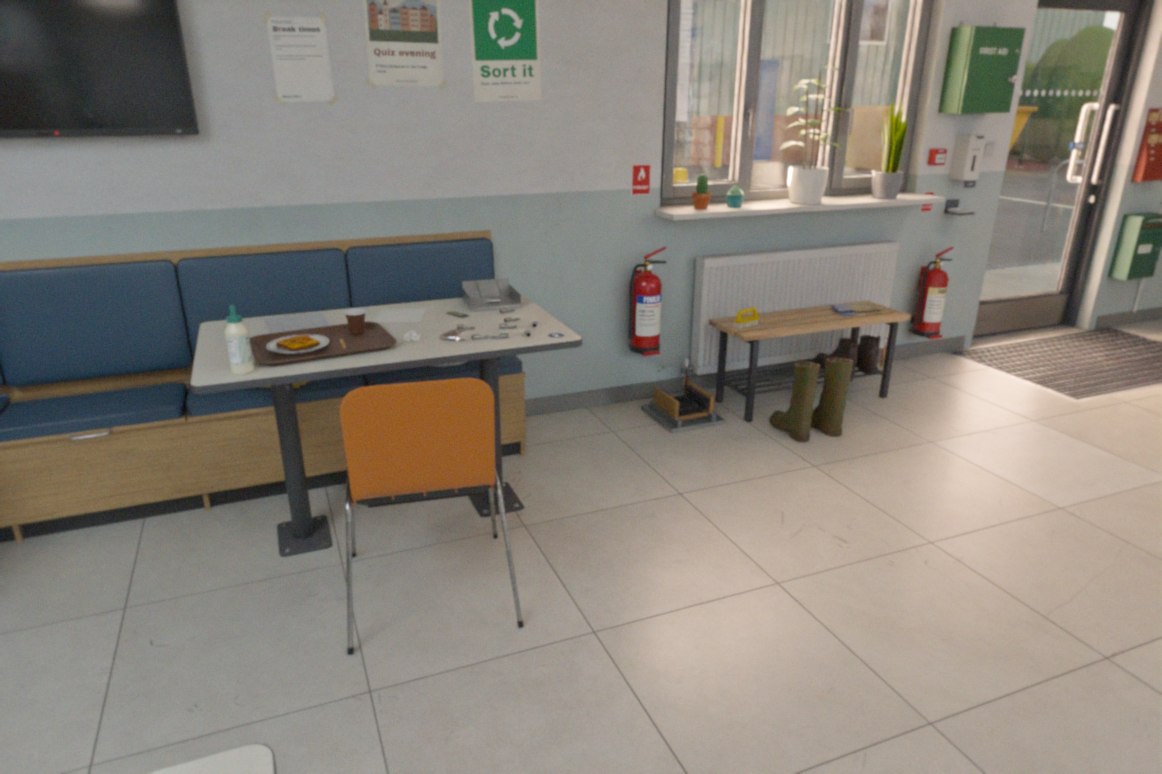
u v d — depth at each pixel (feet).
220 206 10.012
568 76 11.127
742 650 7.436
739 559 8.877
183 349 10.206
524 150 11.250
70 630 7.697
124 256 9.762
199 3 9.199
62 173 9.259
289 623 7.802
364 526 9.532
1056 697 6.869
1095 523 9.622
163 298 9.948
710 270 12.732
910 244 14.598
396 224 10.923
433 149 10.767
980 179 14.704
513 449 11.362
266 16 9.497
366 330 8.807
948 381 14.290
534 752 6.291
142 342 9.995
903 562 8.824
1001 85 13.510
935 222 14.646
